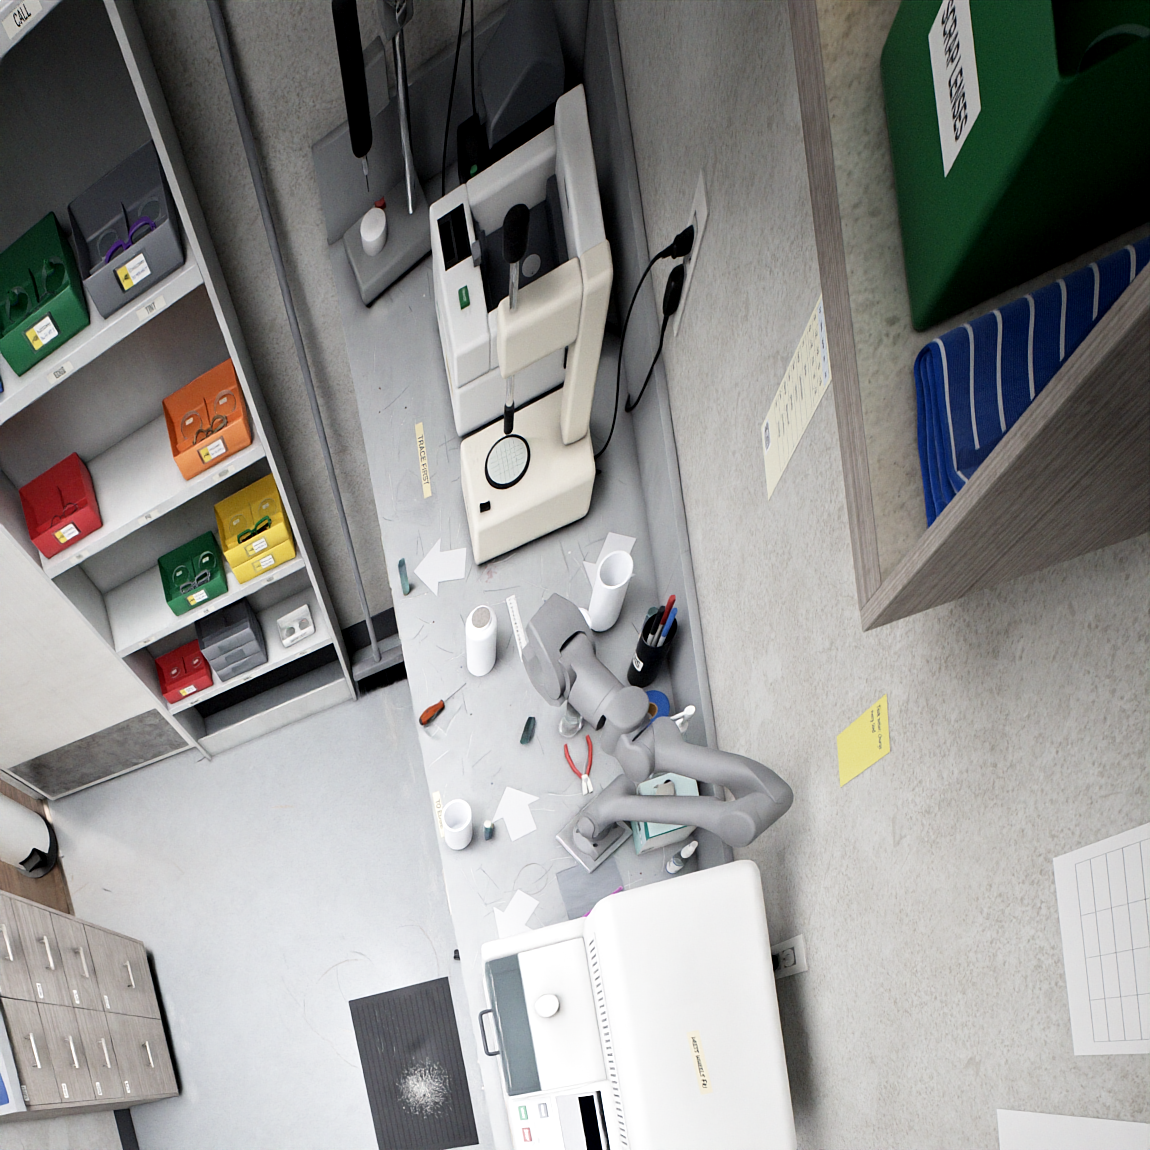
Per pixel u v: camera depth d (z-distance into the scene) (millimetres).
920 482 310
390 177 919
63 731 1904
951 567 300
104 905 2304
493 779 1031
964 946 497
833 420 533
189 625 1684
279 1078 2205
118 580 1506
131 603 1517
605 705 684
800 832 695
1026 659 405
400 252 927
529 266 840
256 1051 2215
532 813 1021
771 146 546
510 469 880
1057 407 224
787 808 610
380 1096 2100
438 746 1047
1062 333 281
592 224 764
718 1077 647
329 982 2096
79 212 876
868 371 310
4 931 1486
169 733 1999
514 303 695
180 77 803
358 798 1975
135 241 880
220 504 1332
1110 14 267
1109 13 267
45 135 826
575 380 775
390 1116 2101
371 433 1004
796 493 598
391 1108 2096
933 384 297
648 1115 673
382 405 993
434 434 979
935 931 525
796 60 313
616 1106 741
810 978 730
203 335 1069
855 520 330
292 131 866
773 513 638
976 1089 512
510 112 811
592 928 698
